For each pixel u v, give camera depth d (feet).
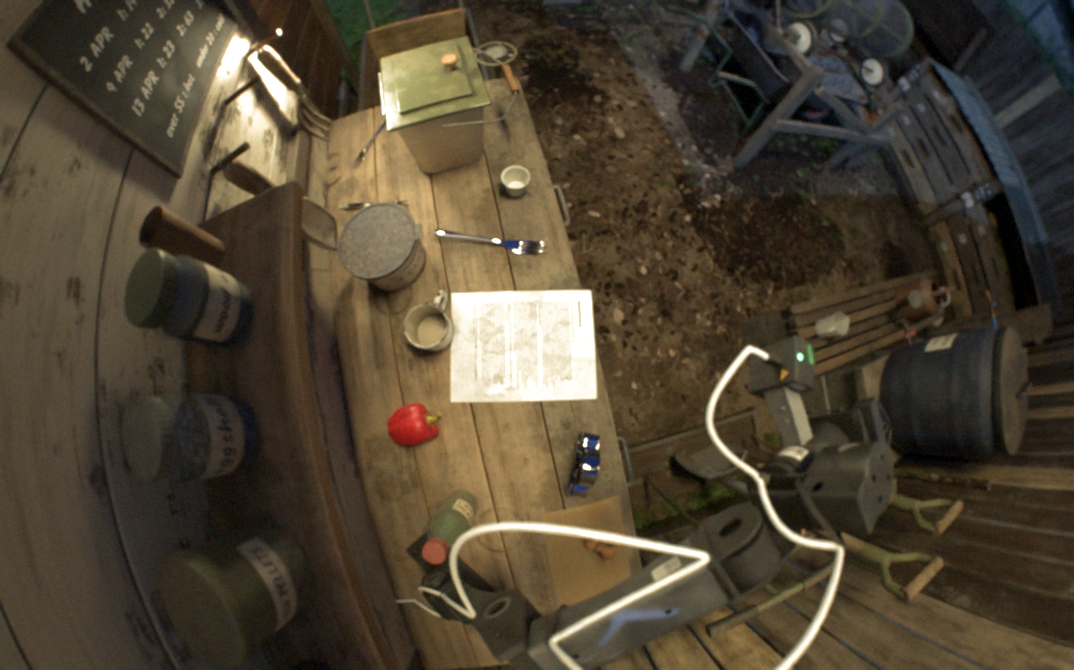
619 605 0.751
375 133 2.504
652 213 5.310
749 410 4.661
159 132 0.746
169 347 0.878
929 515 1.854
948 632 0.696
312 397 1.003
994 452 1.379
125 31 0.393
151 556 0.565
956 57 2.753
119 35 0.376
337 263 2.369
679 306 5.140
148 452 0.534
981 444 1.490
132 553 0.501
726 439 4.726
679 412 4.921
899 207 5.613
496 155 2.498
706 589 0.742
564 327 2.319
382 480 2.168
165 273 0.605
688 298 5.161
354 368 2.268
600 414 2.246
